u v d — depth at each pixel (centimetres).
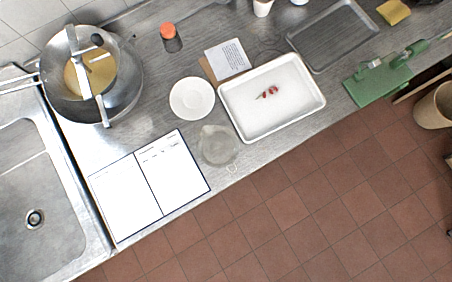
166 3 97.4
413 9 96.9
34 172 115.0
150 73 93.7
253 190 172.8
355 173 173.8
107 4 86.7
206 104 89.5
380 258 163.0
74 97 74.6
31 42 84.2
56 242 108.9
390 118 180.8
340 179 173.2
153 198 83.9
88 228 83.5
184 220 169.8
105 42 78.2
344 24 95.8
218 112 90.3
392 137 178.2
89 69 77.7
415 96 183.7
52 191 113.1
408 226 166.5
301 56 91.7
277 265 163.3
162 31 85.9
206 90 90.5
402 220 167.3
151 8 95.7
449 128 178.7
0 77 87.6
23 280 106.2
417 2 96.4
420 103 173.2
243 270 163.1
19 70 89.1
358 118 181.3
